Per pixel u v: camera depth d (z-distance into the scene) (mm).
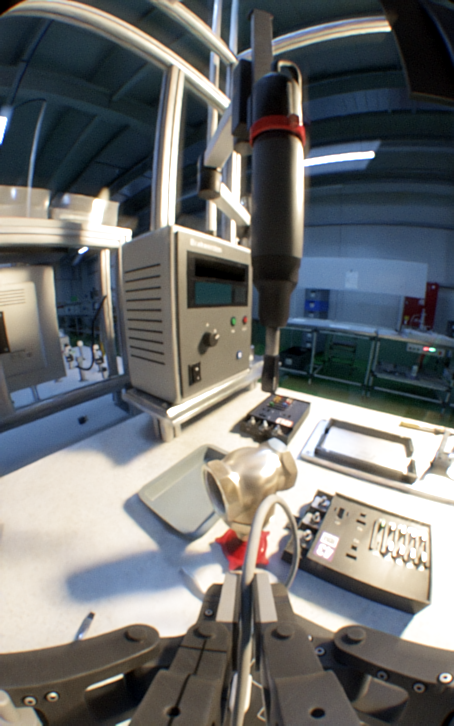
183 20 201
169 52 236
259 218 151
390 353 4713
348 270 3401
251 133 131
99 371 1191
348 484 321
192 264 323
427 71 93
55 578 154
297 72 116
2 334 404
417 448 373
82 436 605
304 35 249
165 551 216
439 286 3767
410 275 2856
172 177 401
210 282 366
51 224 386
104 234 507
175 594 169
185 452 402
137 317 374
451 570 152
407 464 333
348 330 2855
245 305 472
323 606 155
